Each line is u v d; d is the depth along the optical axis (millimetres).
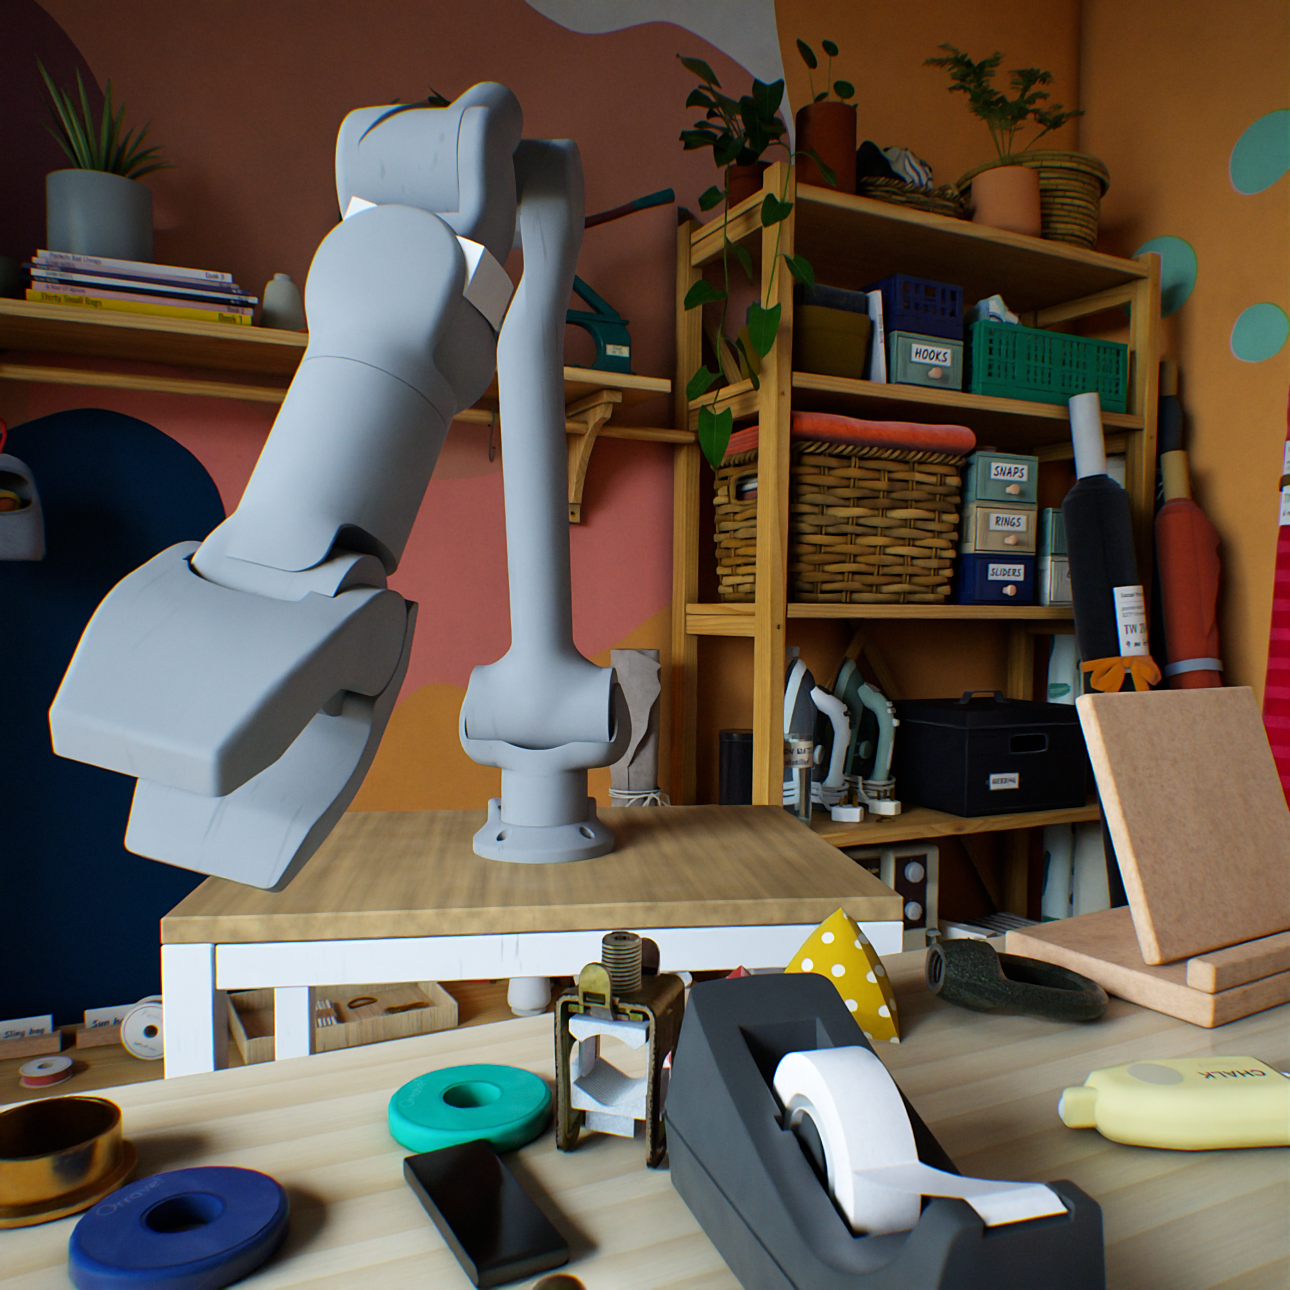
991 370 1935
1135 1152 376
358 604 394
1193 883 549
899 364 1841
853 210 1759
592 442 1847
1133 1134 374
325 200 1719
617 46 1932
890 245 1935
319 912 635
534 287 703
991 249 1950
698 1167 321
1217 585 2177
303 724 372
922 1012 507
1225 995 492
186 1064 626
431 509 1823
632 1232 325
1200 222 2192
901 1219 273
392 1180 353
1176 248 2243
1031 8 2377
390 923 638
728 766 1958
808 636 2196
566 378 1690
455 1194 331
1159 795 556
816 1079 289
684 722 1998
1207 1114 370
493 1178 341
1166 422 2152
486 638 1880
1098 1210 219
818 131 1766
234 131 1651
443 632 1844
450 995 1639
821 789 1944
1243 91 2103
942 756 2024
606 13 1919
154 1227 317
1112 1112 376
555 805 779
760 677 1750
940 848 2390
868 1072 289
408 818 920
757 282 2093
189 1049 626
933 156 2272
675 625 2011
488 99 575
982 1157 372
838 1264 247
